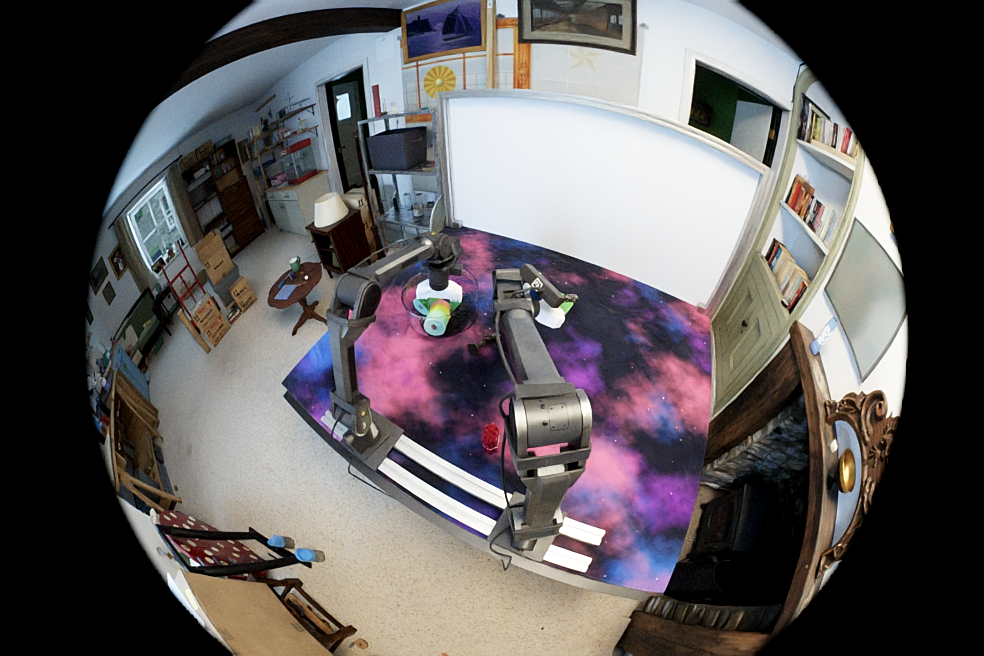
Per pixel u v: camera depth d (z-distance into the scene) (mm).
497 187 1199
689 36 561
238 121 2081
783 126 611
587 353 920
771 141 857
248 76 976
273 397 1607
